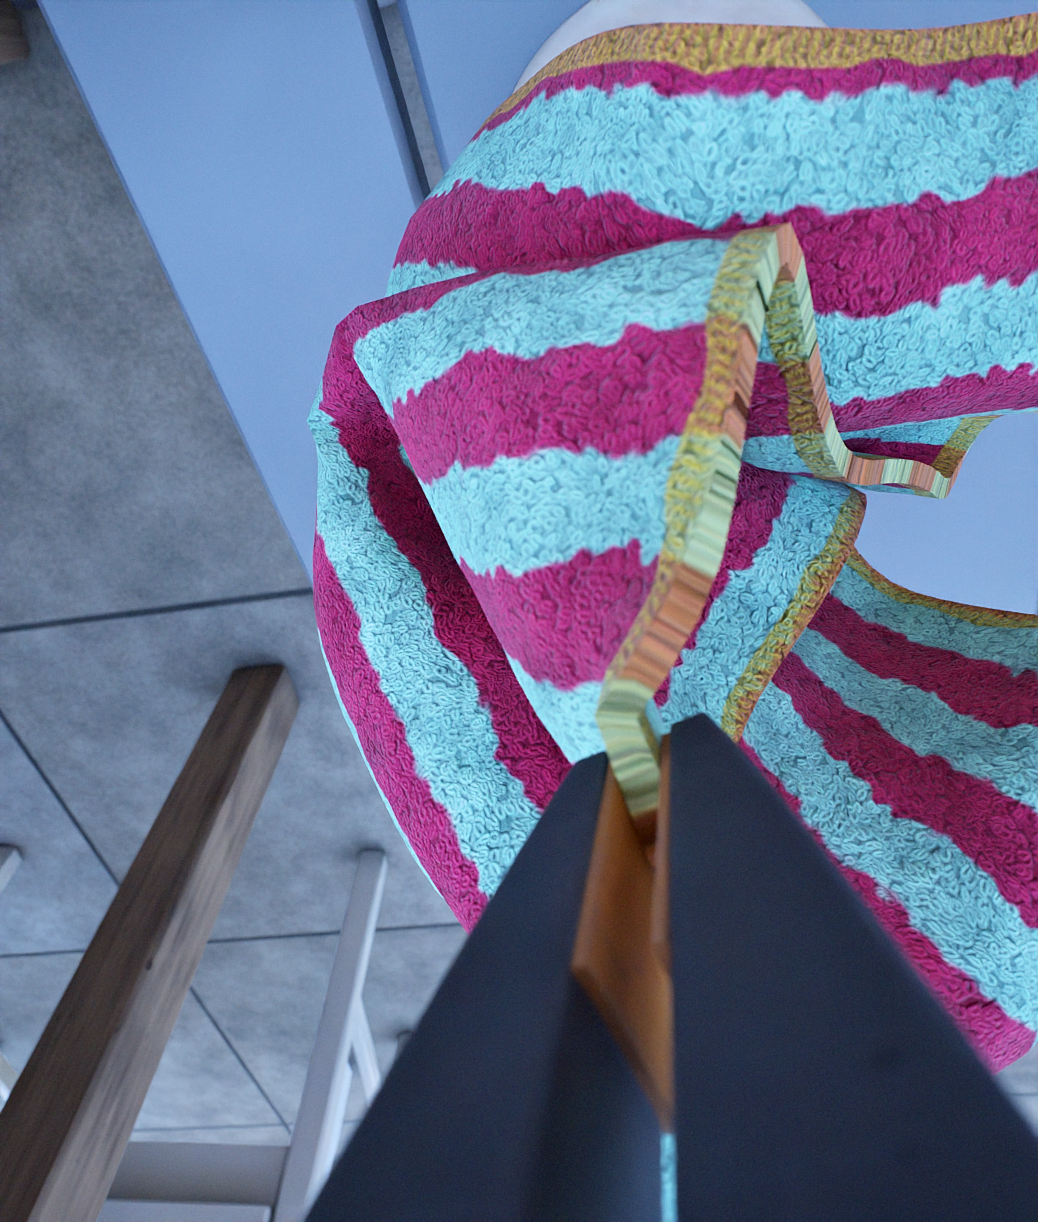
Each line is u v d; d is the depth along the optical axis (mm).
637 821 73
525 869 65
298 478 298
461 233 130
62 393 742
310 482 299
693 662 129
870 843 119
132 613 881
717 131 97
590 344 88
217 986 1296
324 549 137
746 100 96
